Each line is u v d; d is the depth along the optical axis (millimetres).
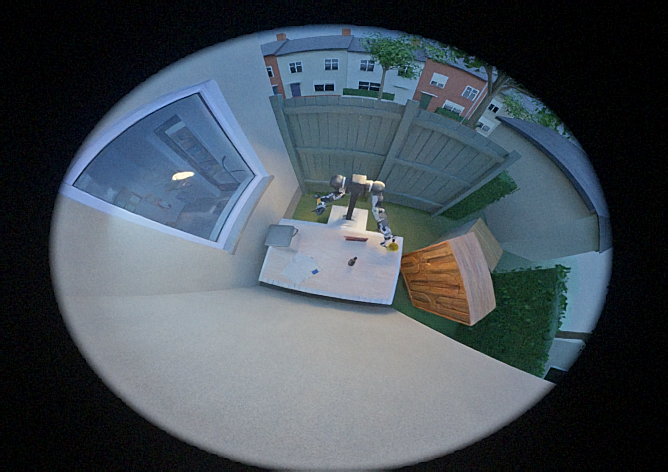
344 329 692
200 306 497
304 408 117
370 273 1161
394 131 813
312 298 1491
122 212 186
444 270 920
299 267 1184
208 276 769
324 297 1676
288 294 1453
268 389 160
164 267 427
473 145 581
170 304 366
